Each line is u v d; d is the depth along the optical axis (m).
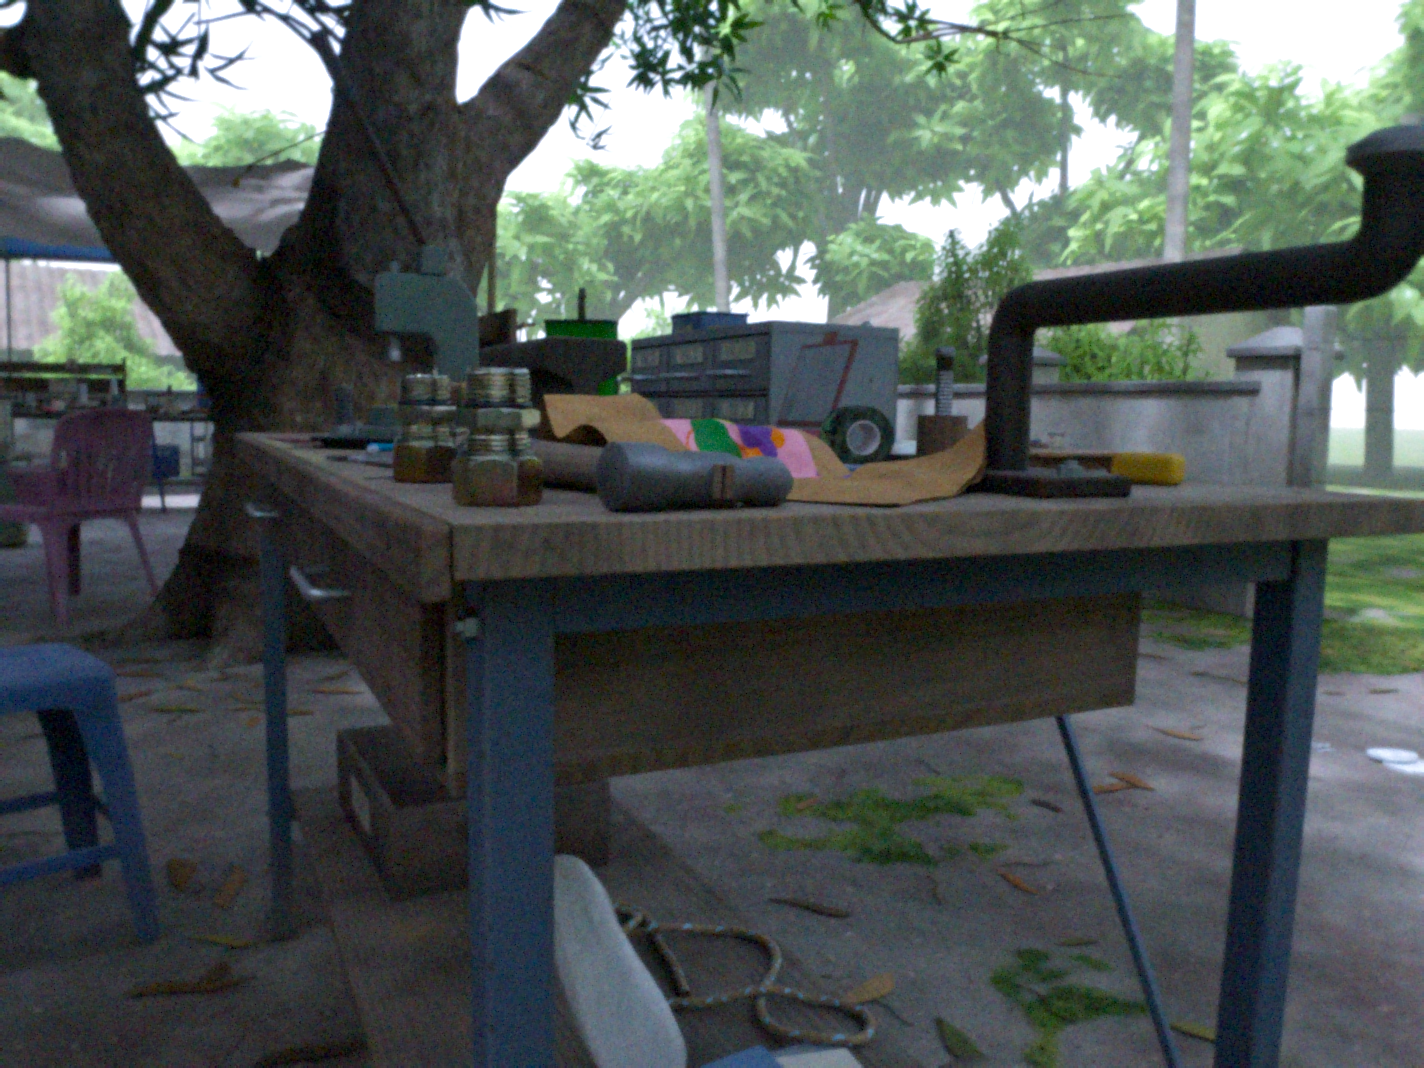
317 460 0.862
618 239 26.899
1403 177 0.434
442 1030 1.100
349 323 3.956
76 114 3.479
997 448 0.662
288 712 3.103
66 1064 1.403
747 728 0.624
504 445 0.481
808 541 0.477
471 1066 1.040
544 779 0.482
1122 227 19.636
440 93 3.489
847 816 2.406
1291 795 0.714
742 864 2.136
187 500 10.025
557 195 27.233
